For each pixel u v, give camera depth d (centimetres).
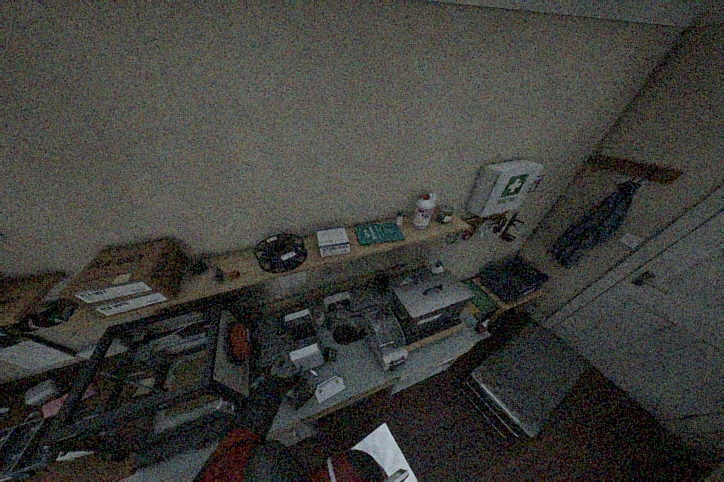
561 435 143.8
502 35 74.0
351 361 105.6
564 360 152.0
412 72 71.7
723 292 111.3
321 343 113.1
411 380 162.7
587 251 159.0
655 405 147.8
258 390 53.0
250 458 33.6
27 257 67.6
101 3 43.3
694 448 135.2
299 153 75.9
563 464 133.0
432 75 74.5
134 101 53.7
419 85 75.2
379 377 99.8
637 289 140.2
